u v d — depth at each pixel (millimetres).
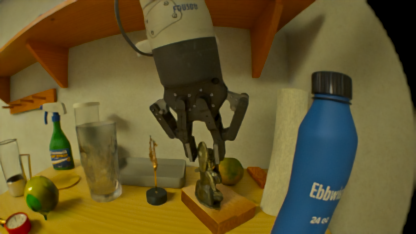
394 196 59
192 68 145
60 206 276
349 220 155
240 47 399
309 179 118
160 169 457
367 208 117
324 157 103
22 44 287
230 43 400
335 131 94
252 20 316
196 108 195
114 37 435
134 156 541
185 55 138
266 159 482
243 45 396
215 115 194
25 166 664
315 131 110
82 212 269
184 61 141
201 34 129
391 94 63
